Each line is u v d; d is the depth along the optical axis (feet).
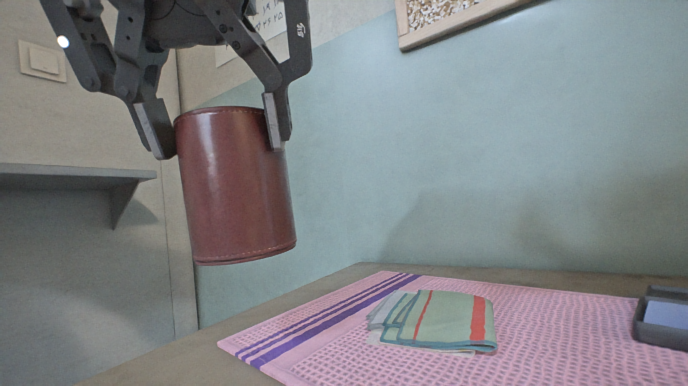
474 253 1.609
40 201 2.270
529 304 0.979
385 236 1.912
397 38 1.808
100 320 2.525
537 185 1.432
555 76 1.375
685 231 1.162
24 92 2.243
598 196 1.306
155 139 0.592
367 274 1.627
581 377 0.584
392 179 1.866
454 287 1.230
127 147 2.799
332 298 1.224
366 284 1.391
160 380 0.725
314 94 2.196
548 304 0.965
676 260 1.179
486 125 1.548
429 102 1.713
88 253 2.492
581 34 1.315
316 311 1.086
